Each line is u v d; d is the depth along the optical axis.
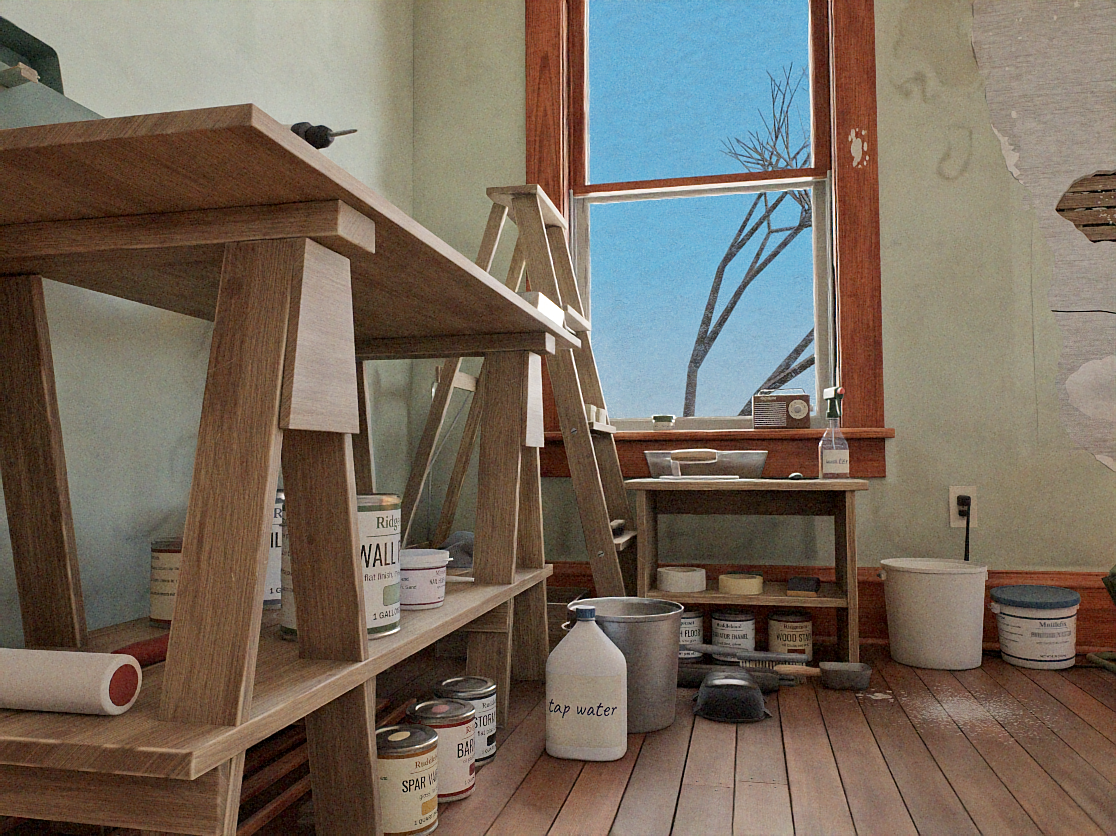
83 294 1.400
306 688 0.921
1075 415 2.341
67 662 0.824
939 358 2.424
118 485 1.471
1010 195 2.405
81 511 1.388
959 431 2.403
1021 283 2.387
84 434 1.397
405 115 2.748
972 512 2.380
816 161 2.606
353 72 2.385
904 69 2.484
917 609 2.124
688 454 2.206
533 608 1.978
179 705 0.805
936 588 2.101
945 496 2.402
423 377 2.758
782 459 2.484
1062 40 2.395
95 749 0.740
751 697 1.703
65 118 0.968
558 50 2.694
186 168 0.806
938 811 1.253
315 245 0.917
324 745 1.072
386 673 2.090
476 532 1.746
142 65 1.546
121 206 0.924
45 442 1.095
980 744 1.548
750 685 1.728
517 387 1.804
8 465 1.112
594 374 2.525
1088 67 2.378
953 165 2.442
